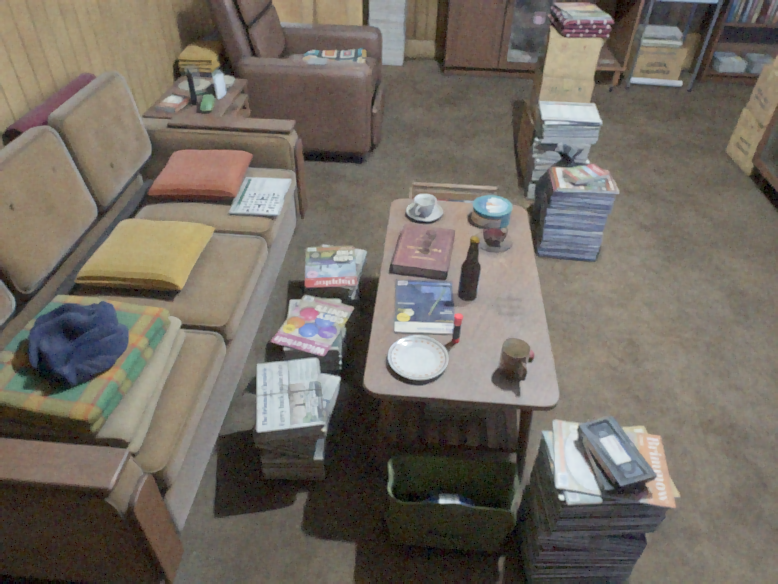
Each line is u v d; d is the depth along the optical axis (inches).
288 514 70.92
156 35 123.16
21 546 54.75
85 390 55.04
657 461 57.94
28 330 61.12
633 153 147.36
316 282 92.81
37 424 55.23
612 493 54.78
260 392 71.00
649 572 66.19
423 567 66.23
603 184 103.67
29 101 85.65
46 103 86.23
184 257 77.70
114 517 50.44
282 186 98.24
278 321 97.37
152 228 81.68
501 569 66.20
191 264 78.65
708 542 69.02
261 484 73.99
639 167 141.61
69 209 79.72
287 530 69.36
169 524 58.34
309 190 130.62
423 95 174.78
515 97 174.74
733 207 127.93
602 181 104.13
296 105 130.82
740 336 96.36
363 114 130.97
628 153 147.32
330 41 147.63
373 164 140.59
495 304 74.43
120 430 55.58
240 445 78.44
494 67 183.97
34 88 86.54
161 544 56.73
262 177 101.41
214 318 73.98
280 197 95.50
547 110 119.00
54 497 49.21
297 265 109.29
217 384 72.98
